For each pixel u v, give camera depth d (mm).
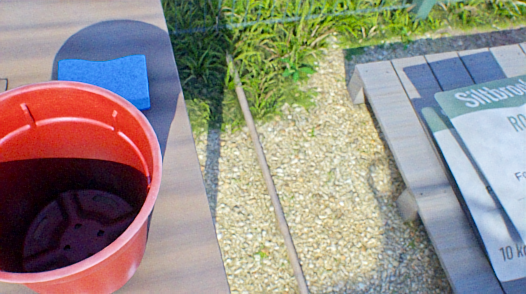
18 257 465
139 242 424
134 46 634
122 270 428
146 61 624
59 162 472
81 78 564
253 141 1583
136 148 422
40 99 406
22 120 414
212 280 491
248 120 1620
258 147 1567
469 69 1732
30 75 590
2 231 440
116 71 575
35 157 450
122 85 566
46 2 653
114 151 454
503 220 1319
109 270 396
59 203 508
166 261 495
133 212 512
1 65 592
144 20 659
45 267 473
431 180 1472
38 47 613
